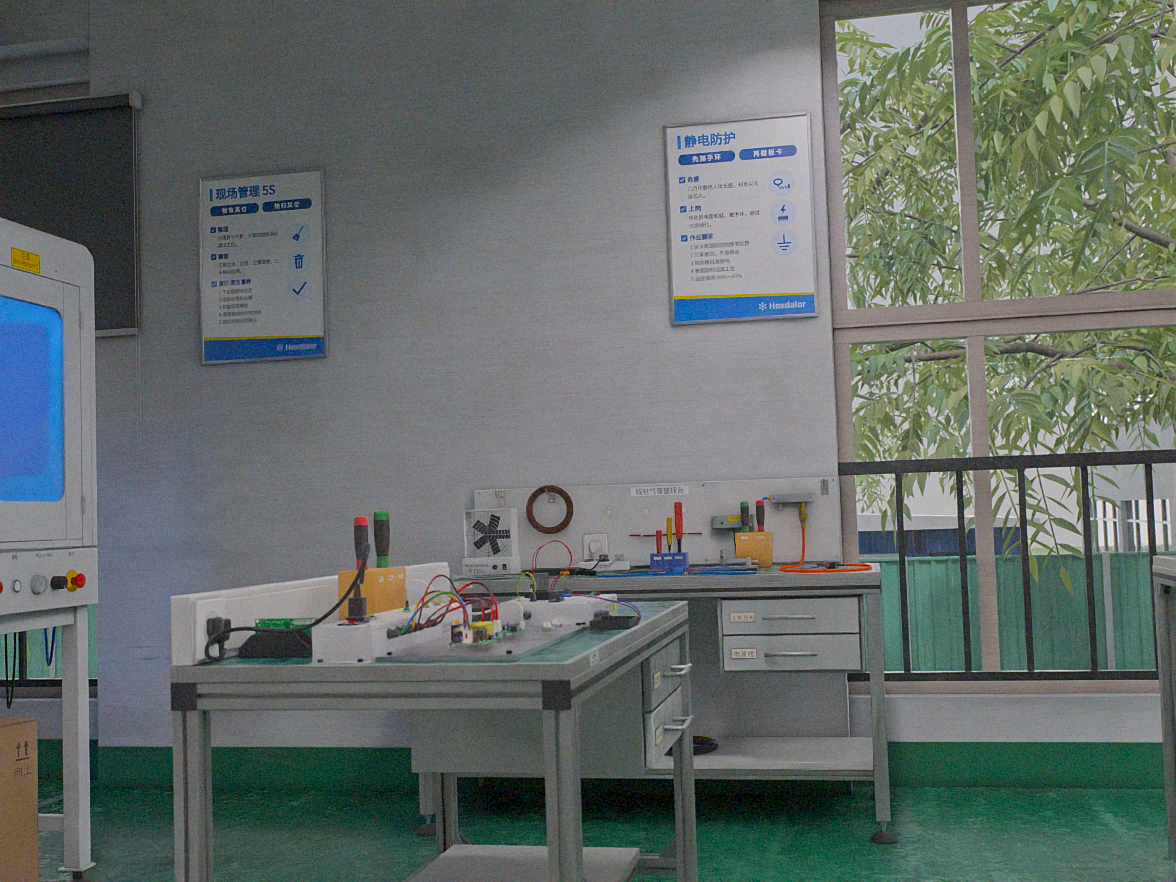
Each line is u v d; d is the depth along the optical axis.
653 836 3.874
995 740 4.395
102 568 4.943
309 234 4.826
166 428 4.915
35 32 5.110
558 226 4.637
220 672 1.865
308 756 4.734
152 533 4.907
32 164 5.070
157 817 4.352
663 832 3.919
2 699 5.204
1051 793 4.270
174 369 4.920
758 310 4.471
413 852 3.779
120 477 4.945
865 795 4.331
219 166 4.920
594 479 4.567
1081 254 6.733
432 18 4.771
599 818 4.127
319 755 4.725
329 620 2.355
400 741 4.669
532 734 2.500
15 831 3.402
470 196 4.710
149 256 4.963
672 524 4.492
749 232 4.490
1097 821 3.878
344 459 4.763
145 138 4.990
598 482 4.564
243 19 4.928
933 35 6.047
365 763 4.688
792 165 4.470
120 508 4.939
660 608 2.725
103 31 5.048
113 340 4.978
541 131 4.666
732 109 4.528
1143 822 3.848
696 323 4.508
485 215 4.695
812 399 4.425
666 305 4.543
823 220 4.445
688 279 4.526
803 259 4.448
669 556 4.360
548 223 4.645
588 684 1.867
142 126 4.995
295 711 4.756
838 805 4.198
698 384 4.508
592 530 4.548
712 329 4.506
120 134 4.999
